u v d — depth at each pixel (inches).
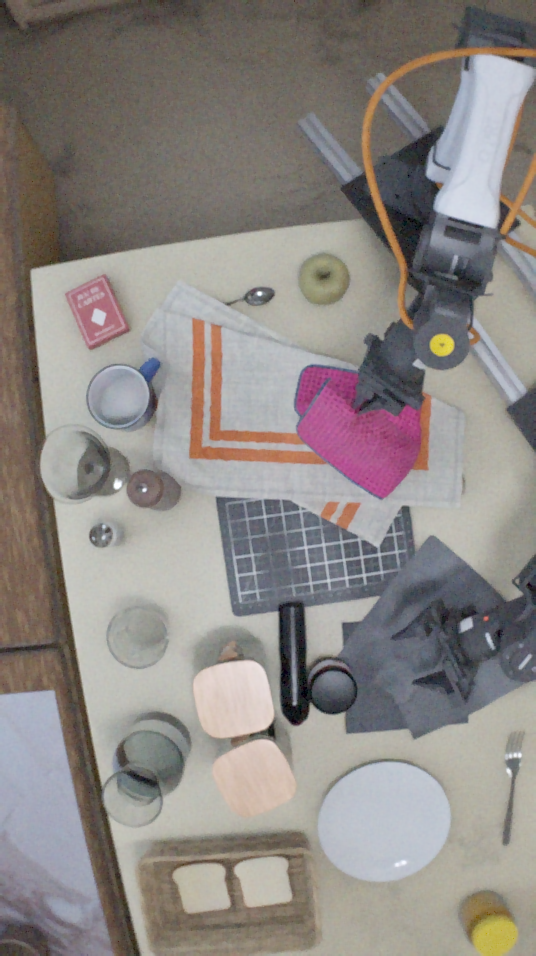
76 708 59.07
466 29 29.42
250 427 46.03
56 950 55.94
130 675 45.60
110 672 45.59
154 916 43.38
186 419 46.01
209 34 76.86
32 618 56.98
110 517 45.92
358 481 45.60
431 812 45.07
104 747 45.42
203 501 45.99
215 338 45.88
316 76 76.75
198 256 46.50
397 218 45.23
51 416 46.09
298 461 45.98
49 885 56.17
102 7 76.32
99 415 44.54
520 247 32.09
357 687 45.64
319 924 41.51
